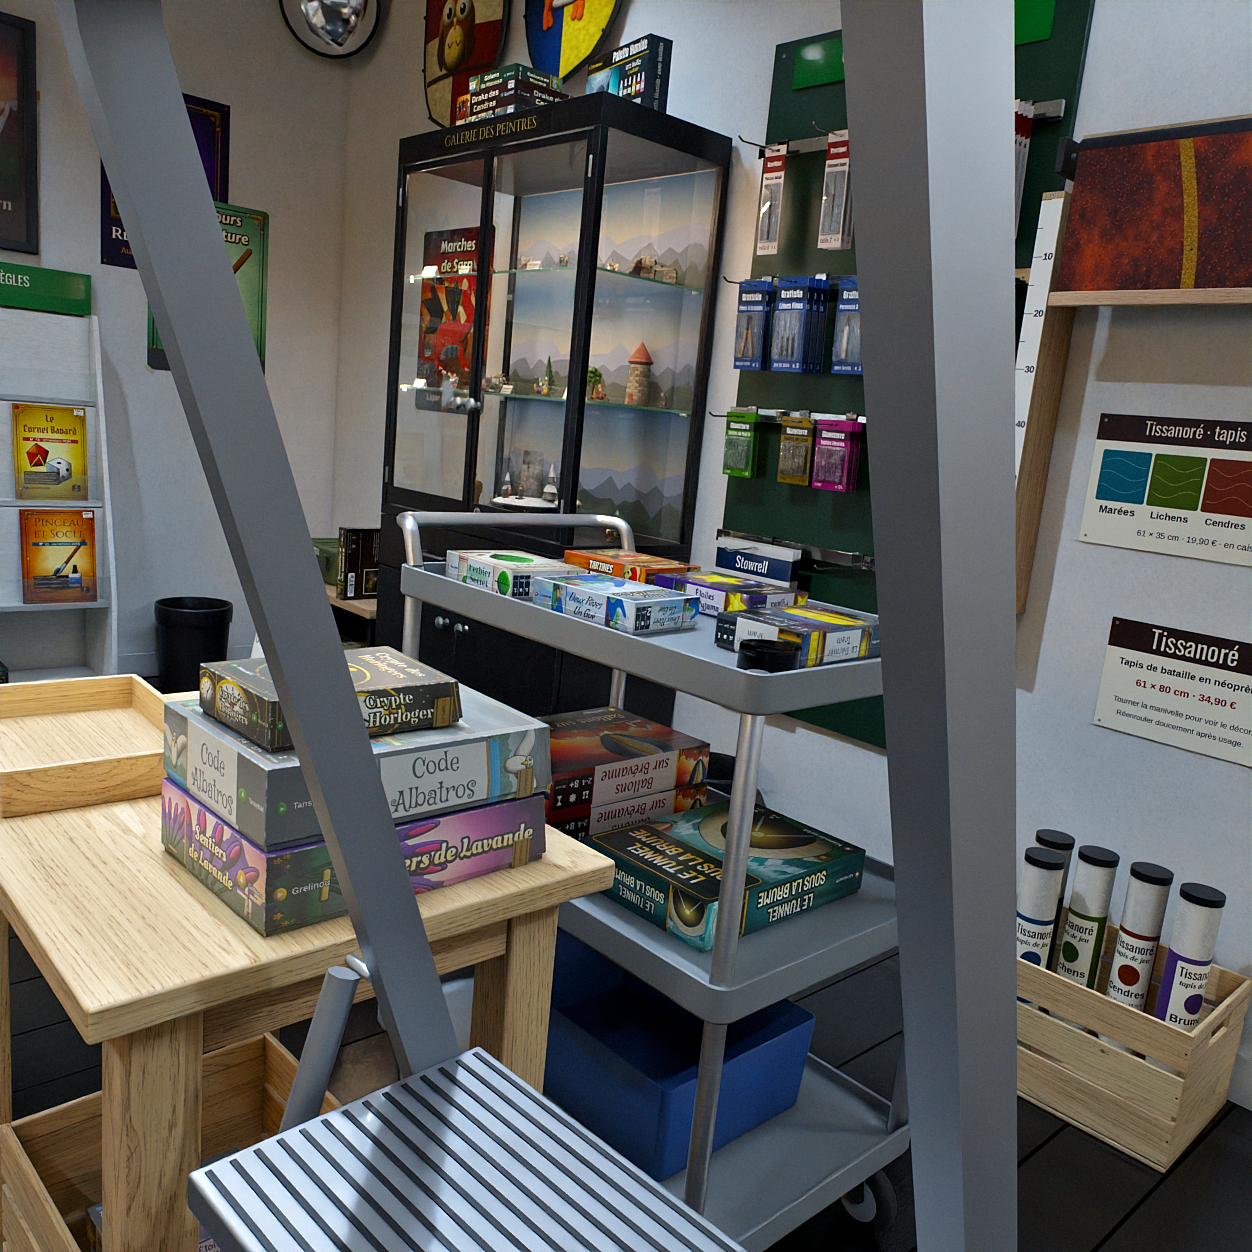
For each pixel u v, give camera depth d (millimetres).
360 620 4009
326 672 577
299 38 3731
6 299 3322
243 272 3828
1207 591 1876
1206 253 1728
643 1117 1331
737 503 2648
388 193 3787
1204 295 1729
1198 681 1892
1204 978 1792
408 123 3664
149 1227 786
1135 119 1916
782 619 1251
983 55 215
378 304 3884
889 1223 1462
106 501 3451
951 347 228
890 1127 1474
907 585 253
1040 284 1942
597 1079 1393
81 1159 1266
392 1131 628
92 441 3470
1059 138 1899
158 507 3798
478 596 1381
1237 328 1815
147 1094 763
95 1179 1284
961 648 259
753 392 2588
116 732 1201
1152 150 1779
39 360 3382
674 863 1318
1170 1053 1659
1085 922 1920
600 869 983
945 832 277
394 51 3701
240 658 4113
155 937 781
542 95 2747
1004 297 241
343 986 655
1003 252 236
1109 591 2002
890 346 231
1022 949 1898
